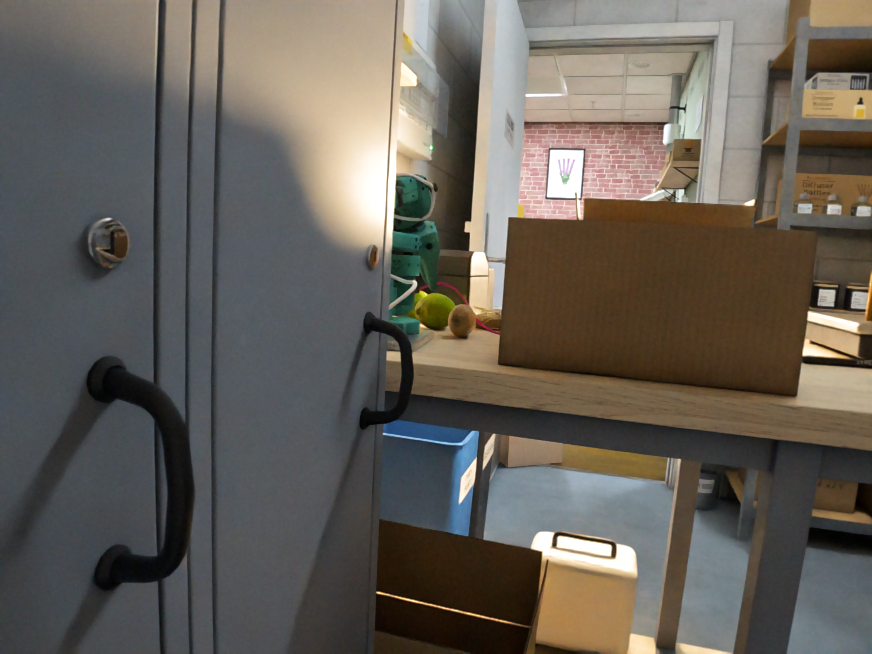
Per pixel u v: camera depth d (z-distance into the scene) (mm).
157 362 280
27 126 203
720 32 2414
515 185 2595
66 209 222
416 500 1468
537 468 2871
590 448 3238
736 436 556
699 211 860
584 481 2728
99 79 230
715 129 2461
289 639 431
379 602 1017
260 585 385
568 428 602
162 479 288
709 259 556
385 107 514
